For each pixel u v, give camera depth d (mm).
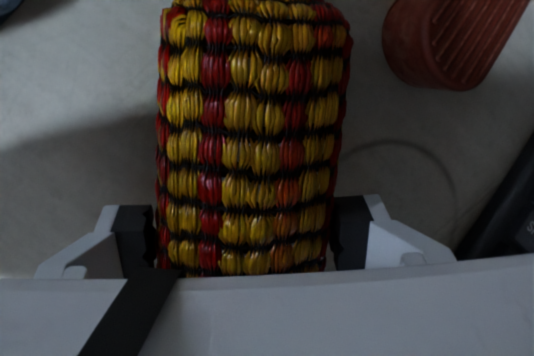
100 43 153
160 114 138
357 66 179
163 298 96
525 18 194
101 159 162
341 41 124
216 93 118
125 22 153
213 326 92
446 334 89
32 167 156
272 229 128
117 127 161
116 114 160
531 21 195
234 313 95
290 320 94
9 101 149
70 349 85
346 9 172
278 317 94
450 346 86
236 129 119
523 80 201
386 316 94
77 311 94
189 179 126
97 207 166
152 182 169
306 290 101
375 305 97
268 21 114
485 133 202
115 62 156
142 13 154
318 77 121
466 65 163
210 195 124
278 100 119
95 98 157
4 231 158
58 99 153
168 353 86
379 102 185
